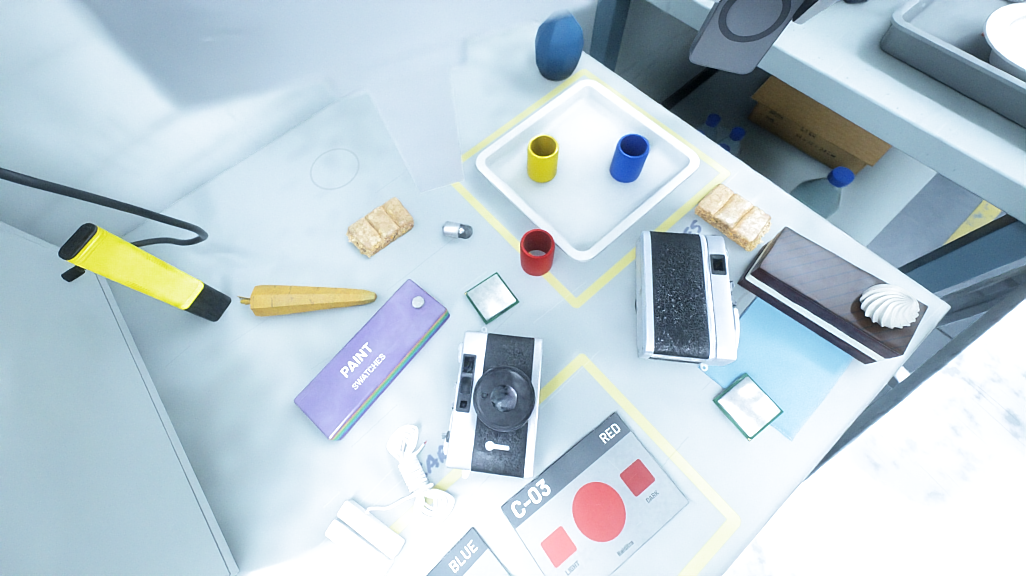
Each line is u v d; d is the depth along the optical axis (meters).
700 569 0.321
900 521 0.484
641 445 0.356
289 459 0.376
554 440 0.366
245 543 0.352
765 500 0.336
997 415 0.518
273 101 0.519
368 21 0.053
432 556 0.338
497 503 0.350
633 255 0.429
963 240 0.526
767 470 0.344
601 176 0.466
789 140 1.224
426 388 0.392
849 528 0.485
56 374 0.315
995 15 0.470
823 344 0.378
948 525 0.479
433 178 0.174
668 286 0.359
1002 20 0.466
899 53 0.495
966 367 0.543
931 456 0.507
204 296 0.409
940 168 0.473
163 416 0.385
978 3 0.524
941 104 0.473
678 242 0.375
